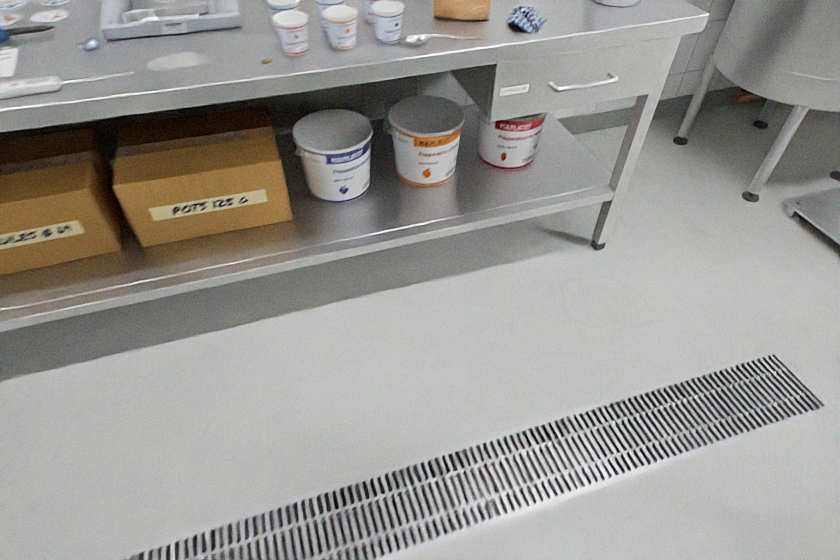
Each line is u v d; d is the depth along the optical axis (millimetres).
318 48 1137
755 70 1807
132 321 1604
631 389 1454
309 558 1158
